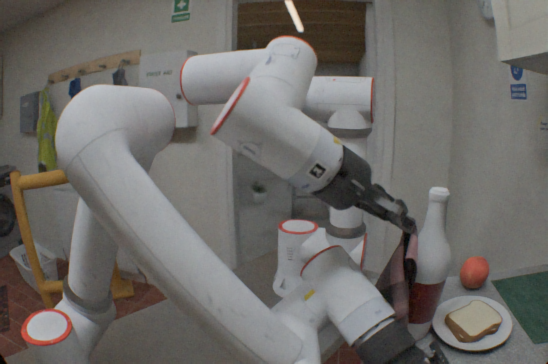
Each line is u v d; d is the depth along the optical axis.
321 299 0.419
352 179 0.373
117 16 1.867
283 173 0.368
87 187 0.281
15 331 1.289
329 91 0.740
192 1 1.768
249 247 3.009
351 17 3.881
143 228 0.293
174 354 0.645
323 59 7.441
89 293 0.471
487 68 1.114
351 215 0.819
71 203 2.159
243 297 0.331
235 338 0.315
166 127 0.461
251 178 5.899
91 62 1.963
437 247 0.447
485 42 1.076
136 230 0.291
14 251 1.896
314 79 0.769
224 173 1.959
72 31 1.952
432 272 0.445
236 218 2.083
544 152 0.705
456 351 0.423
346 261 0.440
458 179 1.573
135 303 1.987
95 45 1.943
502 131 1.037
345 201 0.385
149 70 1.759
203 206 2.051
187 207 2.074
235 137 0.340
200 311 0.307
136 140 0.361
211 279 0.314
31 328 0.357
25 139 2.276
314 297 0.425
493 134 1.129
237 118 0.327
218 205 2.030
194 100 0.461
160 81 1.762
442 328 0.490
